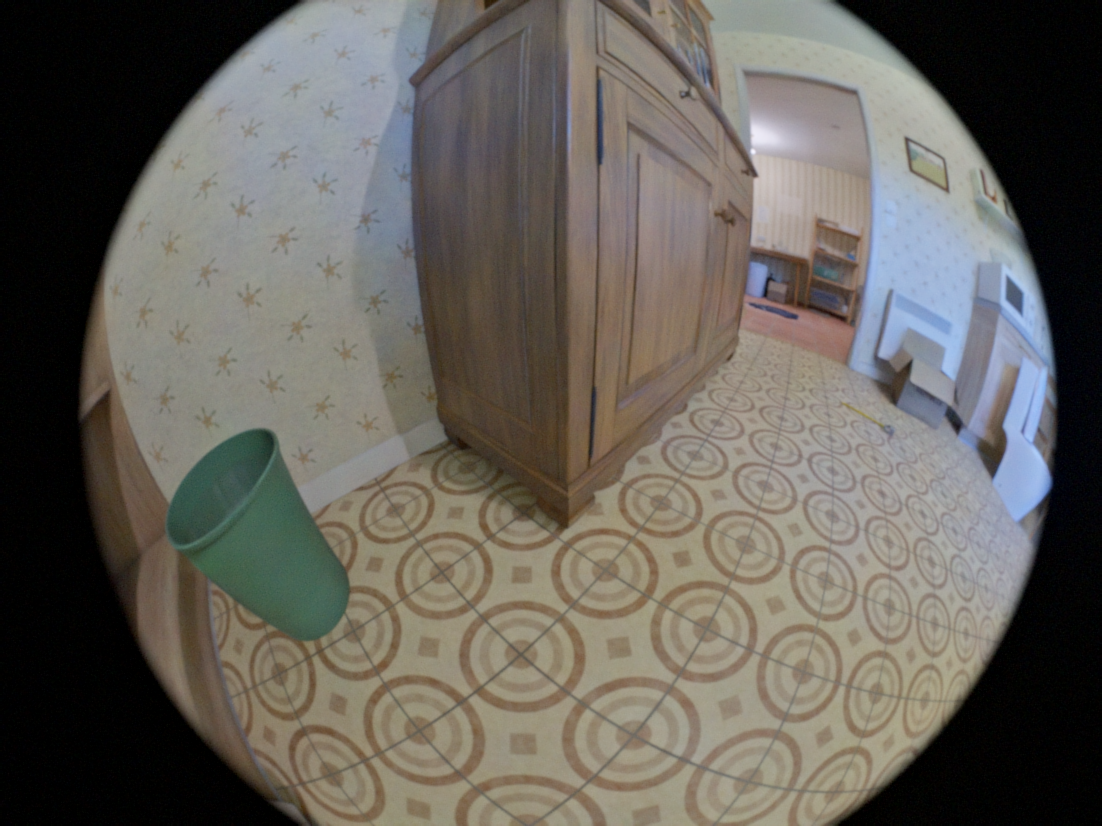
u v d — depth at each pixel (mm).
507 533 536
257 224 257
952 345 693
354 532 497
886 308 1069
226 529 157
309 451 497
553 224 296
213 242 192
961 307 575
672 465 700
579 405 418
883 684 139
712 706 247
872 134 526
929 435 727
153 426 156
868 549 400
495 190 324
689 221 509
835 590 352
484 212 354
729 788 118
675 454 736
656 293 492
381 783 110
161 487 172
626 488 640
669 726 233
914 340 894
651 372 593
